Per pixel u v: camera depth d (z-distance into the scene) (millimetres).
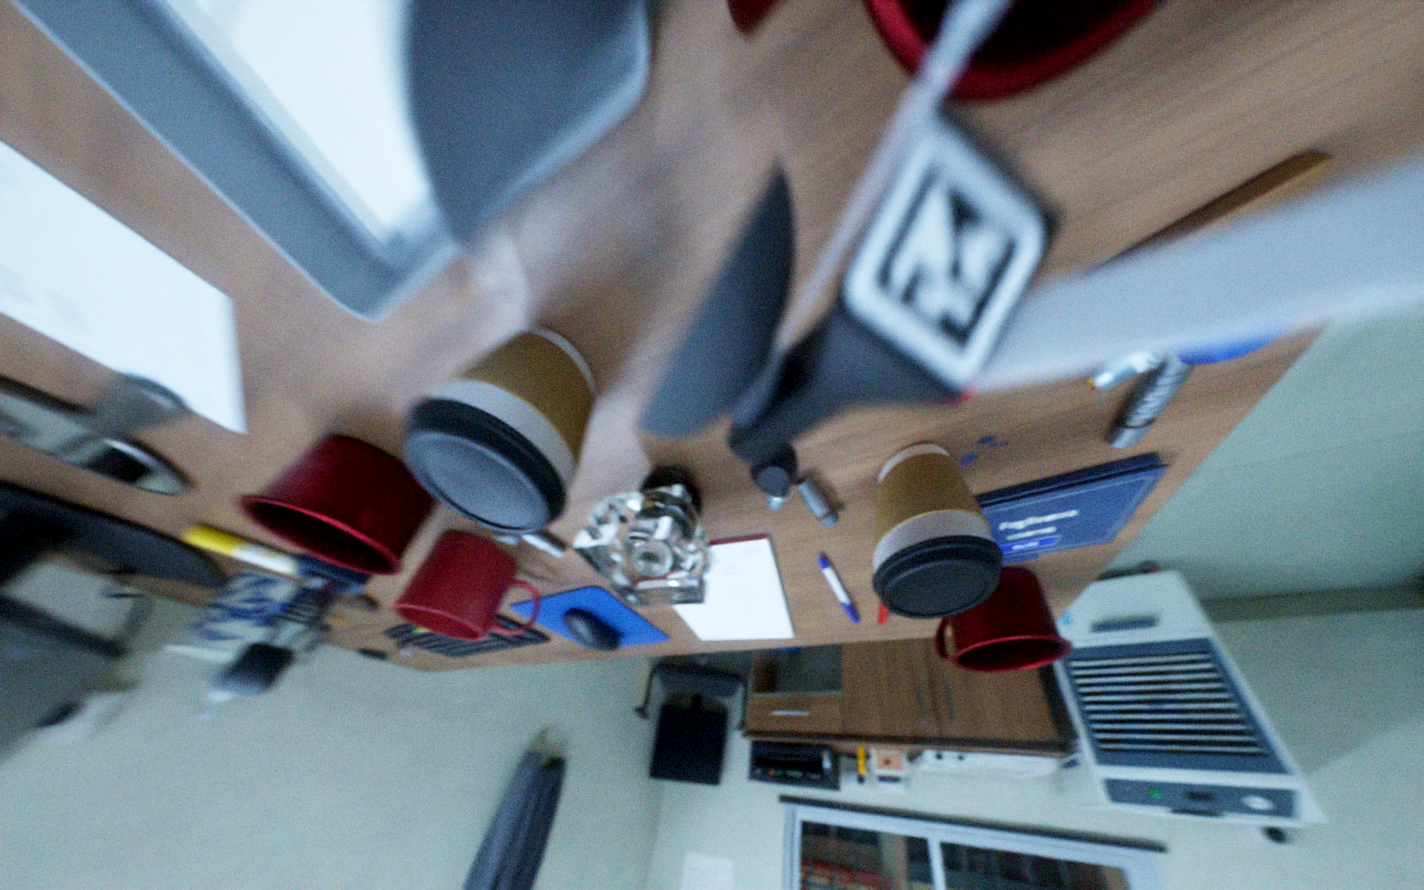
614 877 1637
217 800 680
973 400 188
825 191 129
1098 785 1042
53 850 543
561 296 166
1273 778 889
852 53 104
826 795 1683
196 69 115
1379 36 94
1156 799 998
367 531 248
